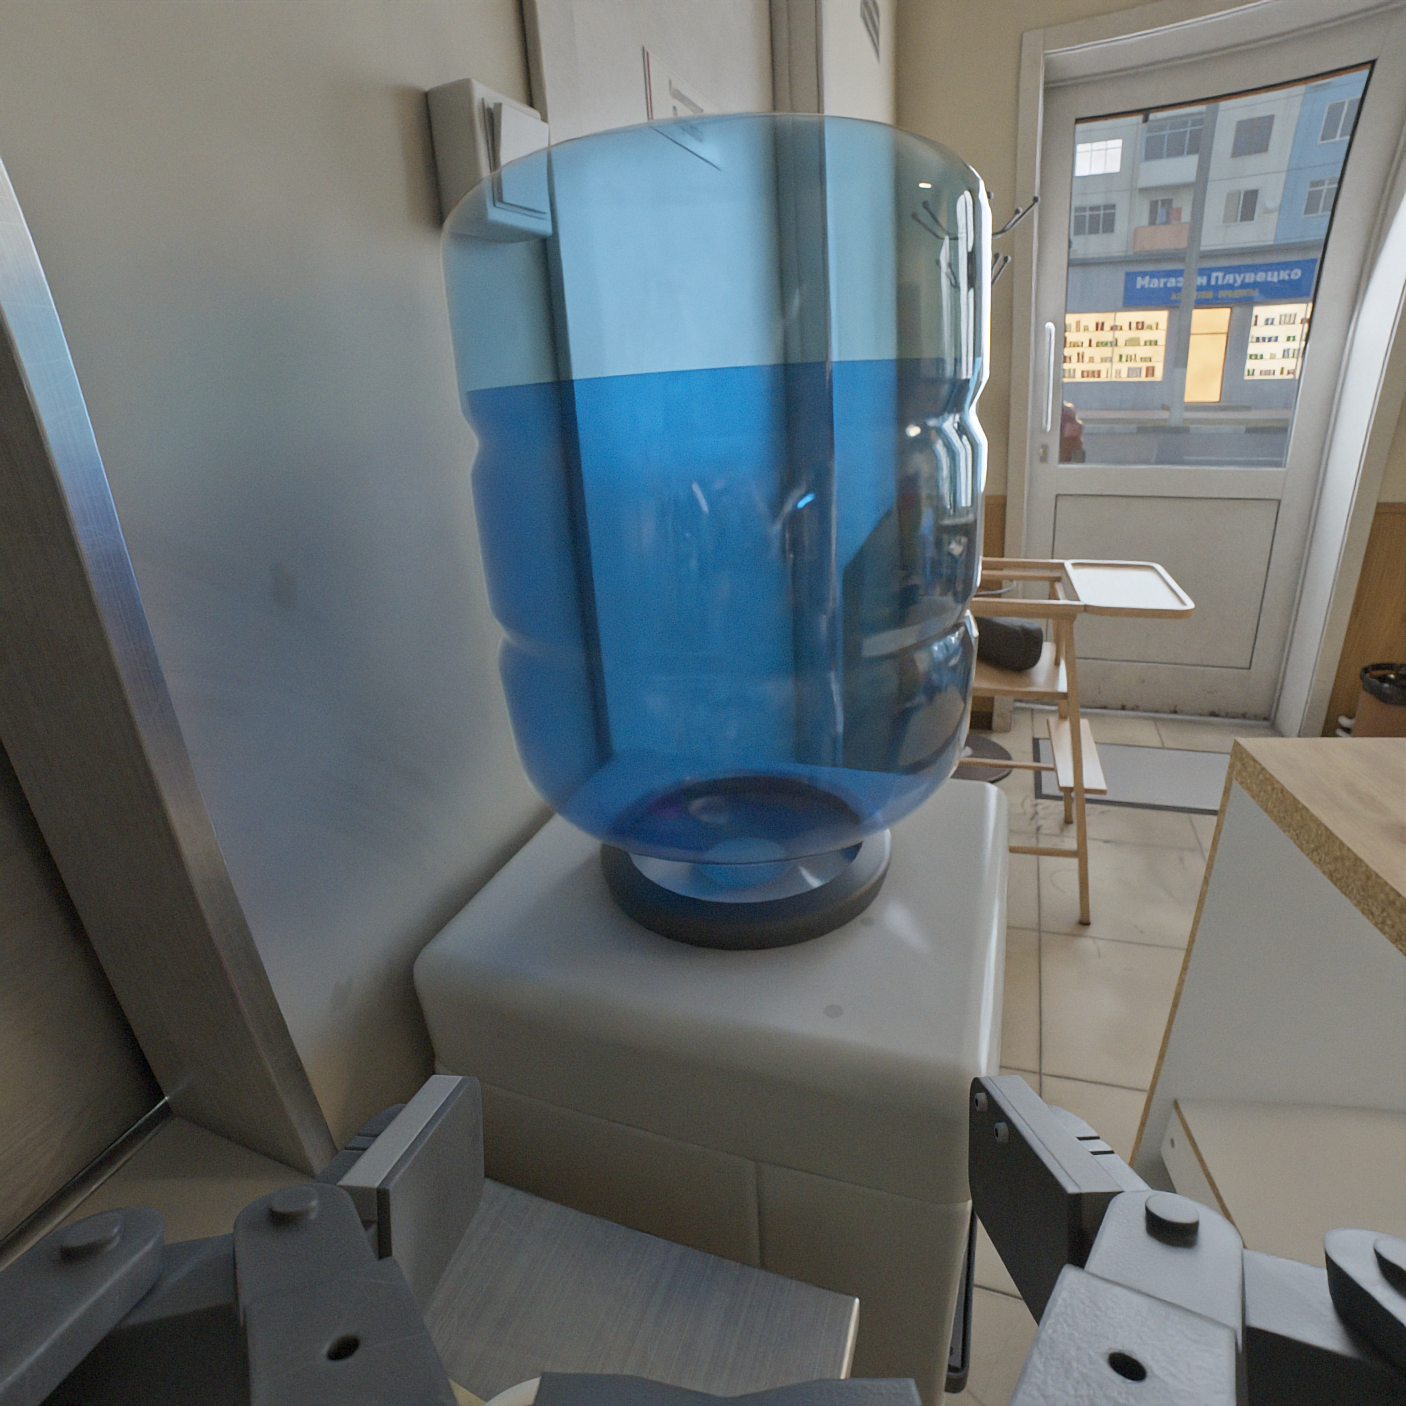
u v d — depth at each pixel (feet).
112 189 0.929
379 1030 1.529
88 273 0.912
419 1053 1.652
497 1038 1.437
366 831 1.477
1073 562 6.461
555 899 1.622
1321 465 7.869
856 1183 1.256
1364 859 2.155
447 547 1.648
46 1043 1.316
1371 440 6.980
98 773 1.106
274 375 1.191
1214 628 8.912
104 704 1.032
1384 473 7.071
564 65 1.789
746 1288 1.157
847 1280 1.365
